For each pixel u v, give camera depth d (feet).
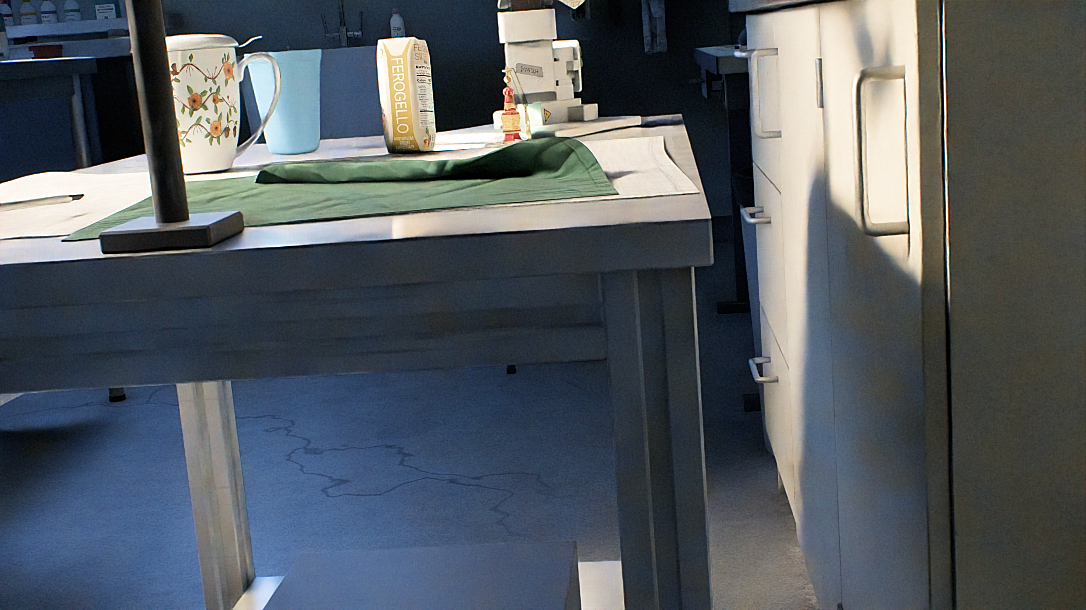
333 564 4.223
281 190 3.195
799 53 5.197
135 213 2.931
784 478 7.060
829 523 5.185
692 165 3.120
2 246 2.598
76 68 10.985
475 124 17.698
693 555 2.403
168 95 2.398
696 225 2.256
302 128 4.422
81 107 11.292
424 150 4.028
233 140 3.897
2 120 16.116
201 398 5.163
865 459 4.137
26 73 10.098
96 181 3.905
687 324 2.323
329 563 4.234
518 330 2.353
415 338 2.365
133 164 4.538
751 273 8.651
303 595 4.001
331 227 2.509
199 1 17.608
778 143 6.244
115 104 16.614
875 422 3.894
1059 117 3.003
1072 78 2.985
